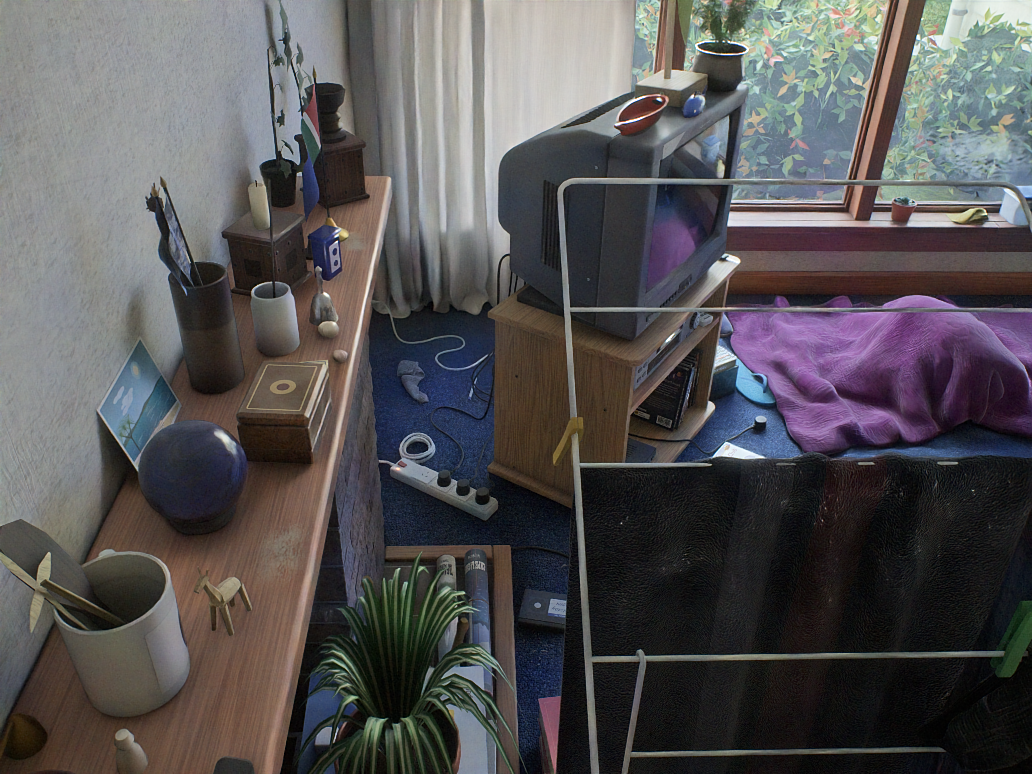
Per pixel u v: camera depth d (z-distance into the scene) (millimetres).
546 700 1836
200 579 801
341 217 1603
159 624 745
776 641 922
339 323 1311
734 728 998
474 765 1233
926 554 855
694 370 2607
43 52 848
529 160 2084
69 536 900
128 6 1053
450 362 3036
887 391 2845
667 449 2573
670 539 833
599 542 836
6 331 781
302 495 1011
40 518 840
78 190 921
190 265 1126
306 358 1235
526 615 2127
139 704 769
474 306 3304
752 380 2900
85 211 937
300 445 1038
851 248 3364
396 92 2939
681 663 945
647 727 990
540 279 2194
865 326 3080
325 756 1005
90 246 949
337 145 1594
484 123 2942
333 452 1076
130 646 731
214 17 1395
